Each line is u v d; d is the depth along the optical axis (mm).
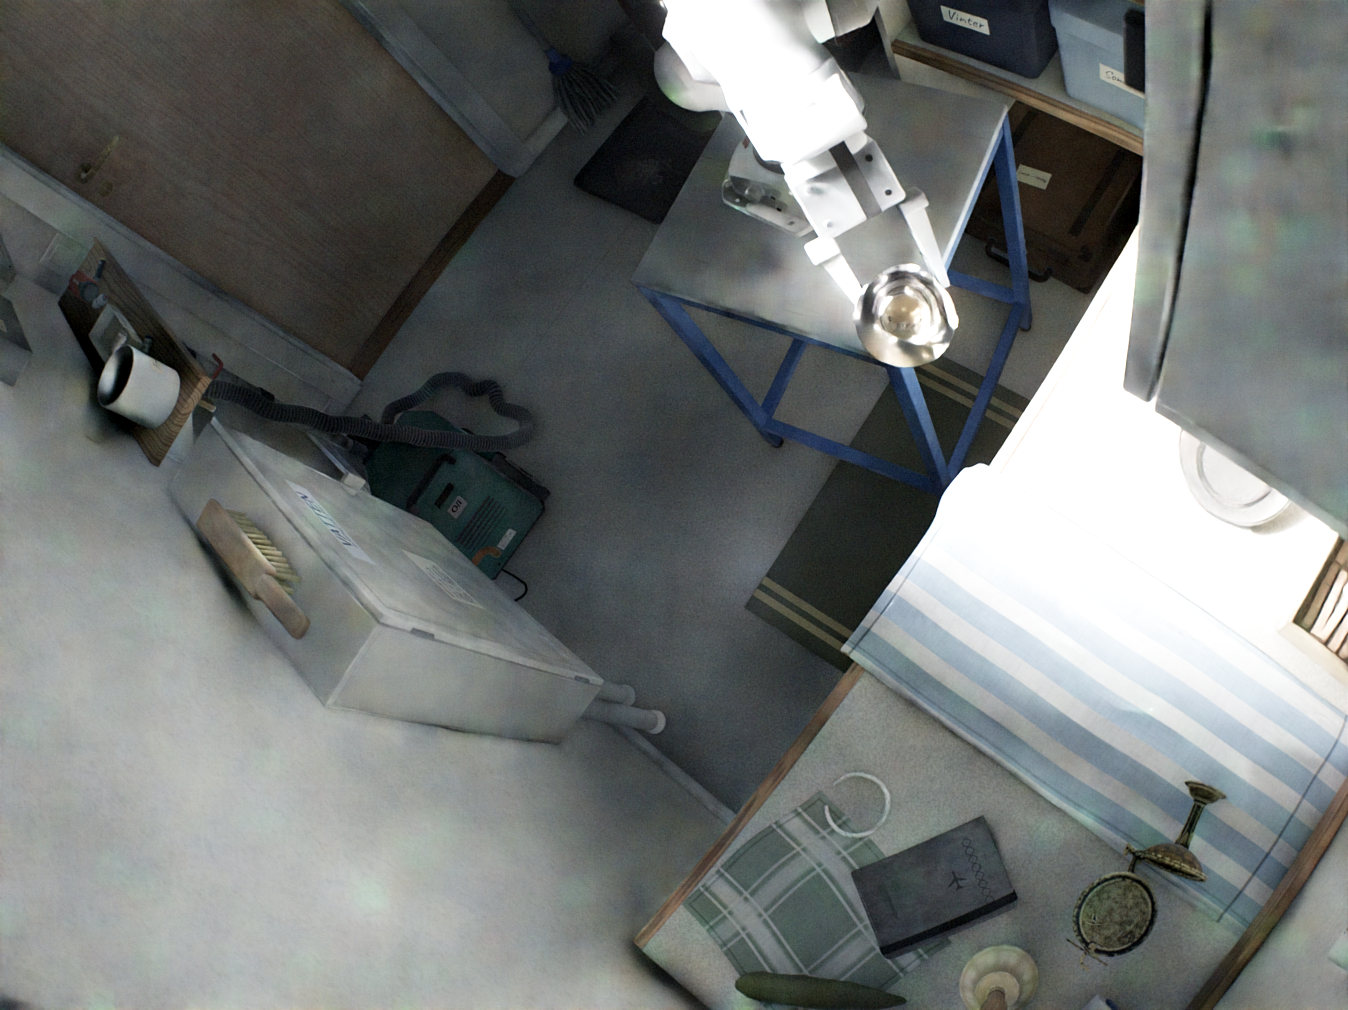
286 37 1854
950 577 939
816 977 851
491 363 2400
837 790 920
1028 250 1869
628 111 2510
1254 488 841
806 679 1858
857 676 950
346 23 1954
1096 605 874
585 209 2446
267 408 1690
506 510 2044
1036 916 804
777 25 593
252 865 633
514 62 2328
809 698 1844
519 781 1246
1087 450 926
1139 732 819
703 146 2361
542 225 2486
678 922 935
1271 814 737
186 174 1863
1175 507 872
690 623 1985
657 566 2053
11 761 498
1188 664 819
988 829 840
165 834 580
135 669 758
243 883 602
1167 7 226
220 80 1789
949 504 968
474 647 1194
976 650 908
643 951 938
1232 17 207
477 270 2525
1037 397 963
